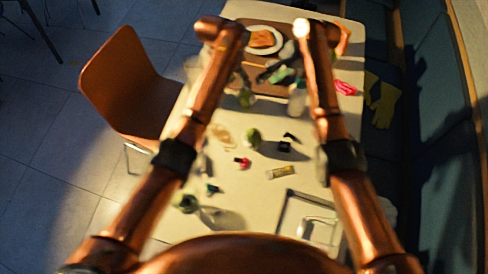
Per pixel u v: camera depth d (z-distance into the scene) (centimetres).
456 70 102.0
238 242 37.1
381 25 178.2
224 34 71.6
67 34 249.0
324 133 66.7
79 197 172.7
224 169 100.4
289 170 98.6
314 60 70.0
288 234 88.6
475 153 82.8
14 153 188.8
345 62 123.2
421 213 104.2
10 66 233.4
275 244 36.9
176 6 259.9
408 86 147.1
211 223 91.5
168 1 264.4
